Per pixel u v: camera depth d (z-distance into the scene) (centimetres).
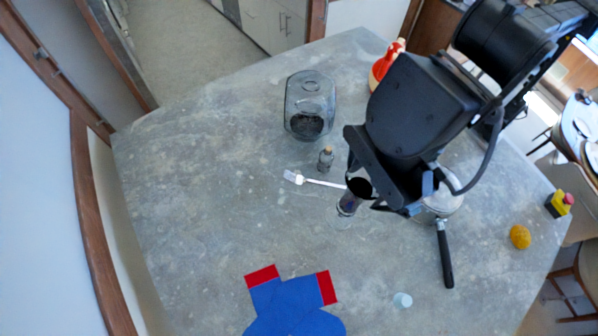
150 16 287.9
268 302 49.1
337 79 83.6
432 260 53.0
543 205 58.8
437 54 17.2
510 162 66.9
